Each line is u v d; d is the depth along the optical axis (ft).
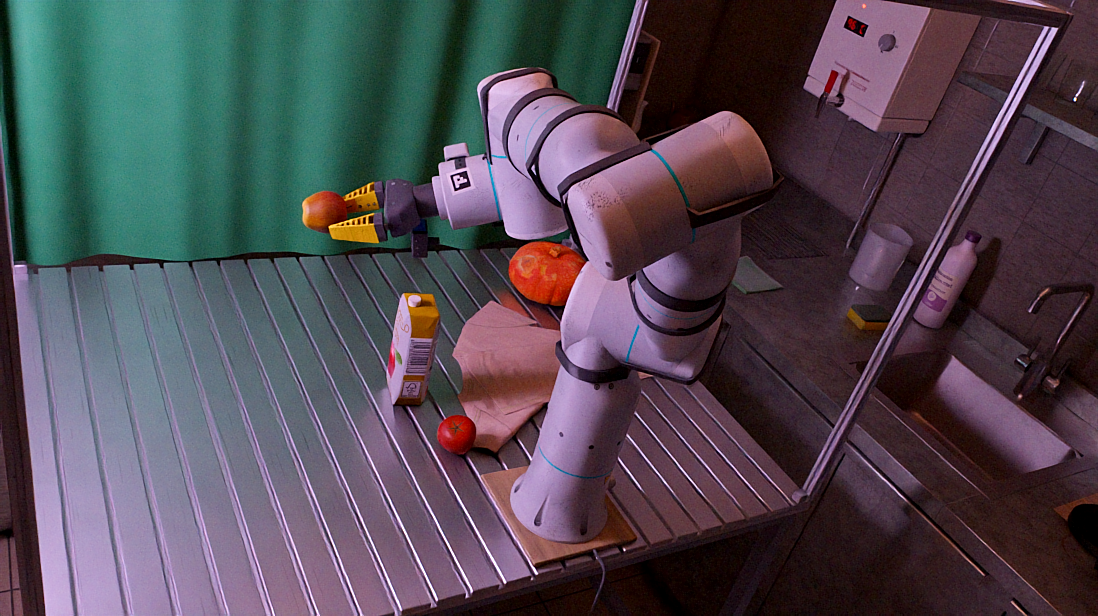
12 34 4.581
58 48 4.701
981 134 7.132
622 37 6.396
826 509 6.122
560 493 4.331
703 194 2.624
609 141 2.900
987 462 6.722
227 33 5.070
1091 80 6.382
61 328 4.878
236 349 5.100
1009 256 7.009
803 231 8.279
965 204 4.198
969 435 6.834
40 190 5.055
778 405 6.438
